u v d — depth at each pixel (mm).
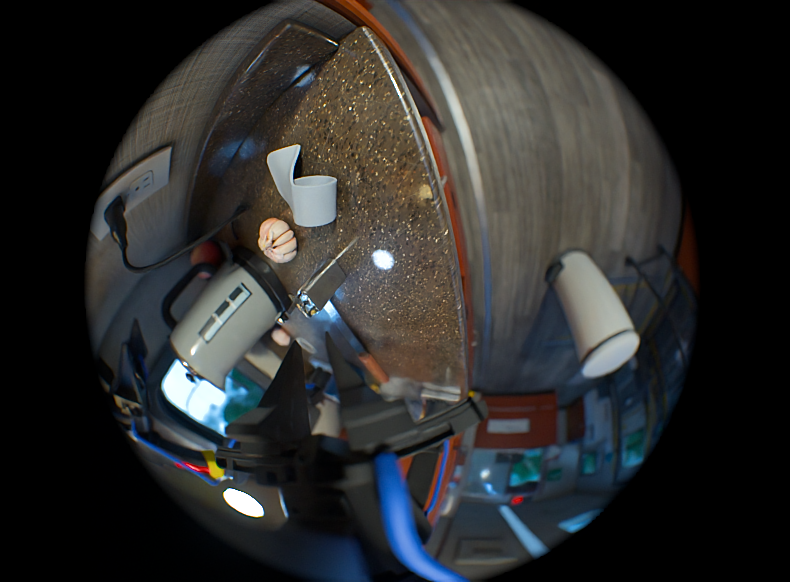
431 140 360
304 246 201
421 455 253
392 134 99
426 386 372
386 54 57
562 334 1190
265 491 236
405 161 111
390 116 90
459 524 794
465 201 884
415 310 211
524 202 755
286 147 112
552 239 801
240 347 218
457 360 258
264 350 485
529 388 1983
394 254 169
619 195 392
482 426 1945
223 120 64
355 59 59
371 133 102
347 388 83
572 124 345
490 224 913
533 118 446
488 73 369
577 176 513
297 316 344
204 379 150
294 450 61
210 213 227
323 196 119
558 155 505
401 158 110
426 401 388
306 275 237
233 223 212
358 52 54
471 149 689
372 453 54
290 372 99
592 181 472
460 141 681
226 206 199
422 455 253
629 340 276
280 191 151
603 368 405
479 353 1735
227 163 138
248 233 223
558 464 1319
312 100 87
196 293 303
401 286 193
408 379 372
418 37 296
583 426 1339
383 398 65
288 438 68
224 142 94
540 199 703
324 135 109
